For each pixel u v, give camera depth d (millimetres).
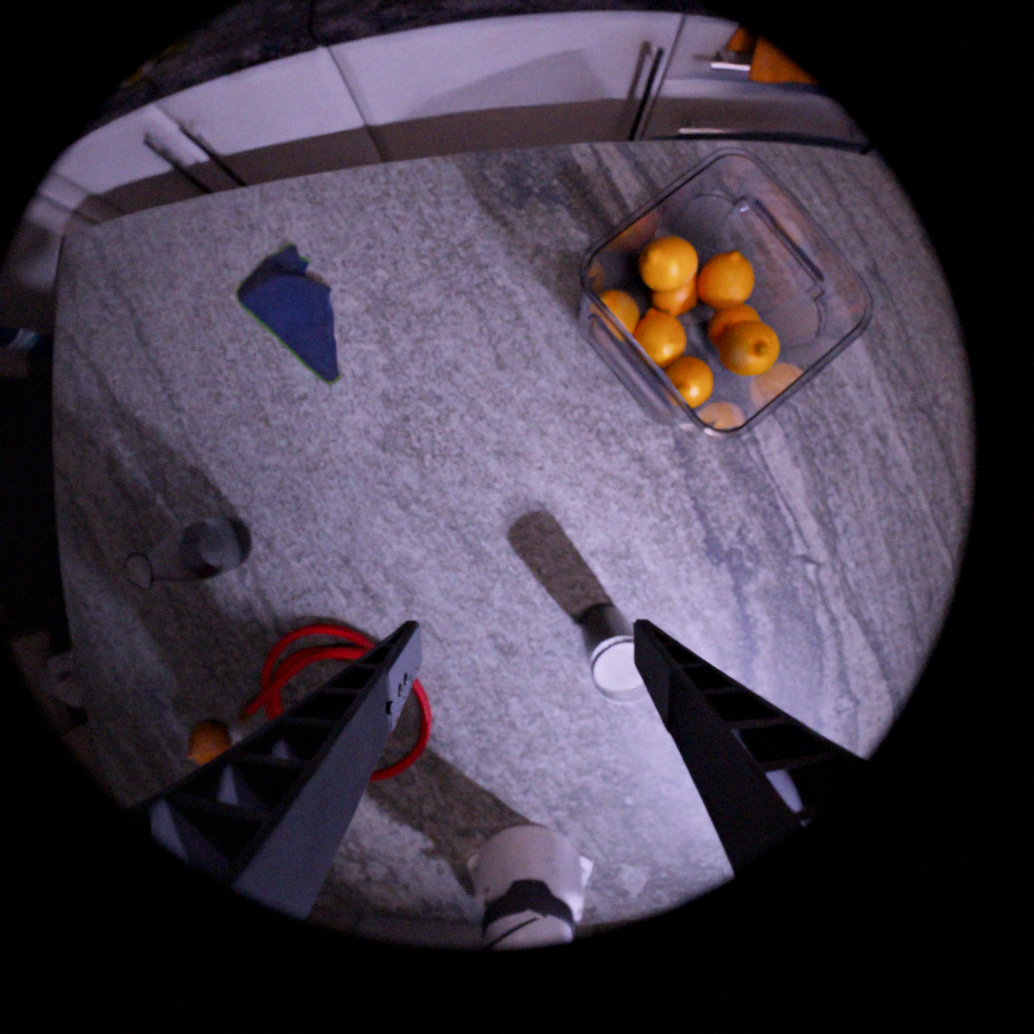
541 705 577
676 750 557
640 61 581
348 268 605
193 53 498
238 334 624
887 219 520
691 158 553
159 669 643
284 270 608
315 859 68
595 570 569
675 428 558
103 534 653
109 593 653
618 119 718
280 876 57
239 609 625
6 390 1582
